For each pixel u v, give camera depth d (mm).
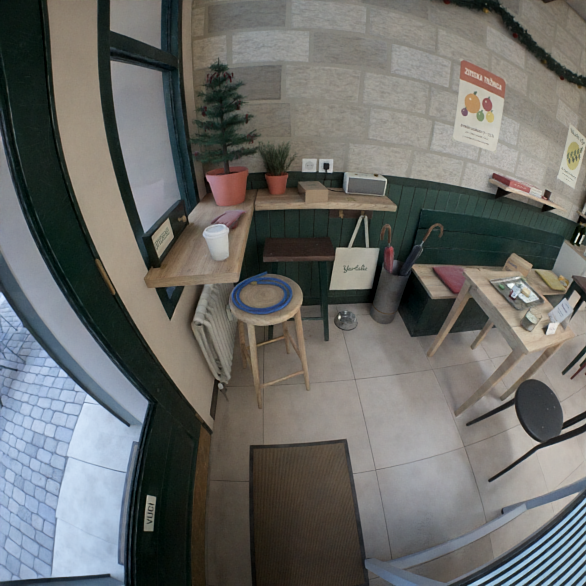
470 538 614
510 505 766
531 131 1018
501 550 600
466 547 695
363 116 1122
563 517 243
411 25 678
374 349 1744
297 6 640
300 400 1452
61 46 144
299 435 1285
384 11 633
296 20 709
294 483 1077
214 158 1018
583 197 1296
